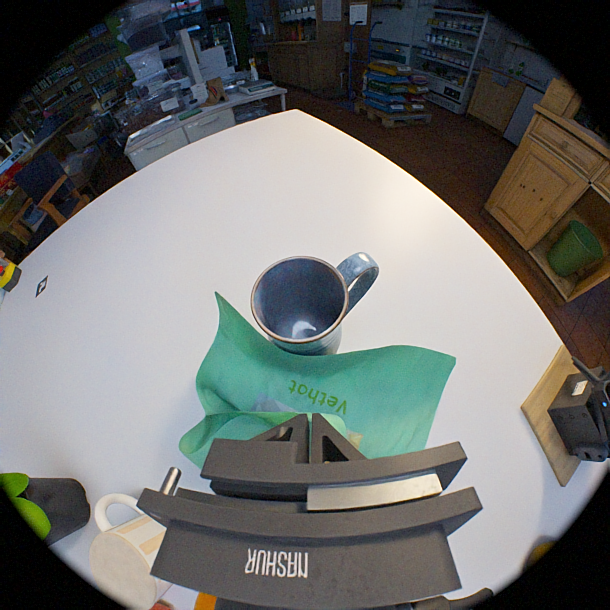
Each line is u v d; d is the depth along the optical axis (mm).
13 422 241
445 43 1779
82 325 334
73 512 156
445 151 1764
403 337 285
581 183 560
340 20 1731
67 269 414
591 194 663
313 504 51
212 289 340
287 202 413
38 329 342
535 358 244
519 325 271
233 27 3420
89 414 258
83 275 394
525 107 1494
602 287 975
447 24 1538
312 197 415
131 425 253
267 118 641
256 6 3087
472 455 205
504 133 1977
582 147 481
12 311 384
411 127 2021
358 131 1949
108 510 190
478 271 319
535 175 780
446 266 328
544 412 200
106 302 351
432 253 340
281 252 360
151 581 89
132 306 341
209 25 2993
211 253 372
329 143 516
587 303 943
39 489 134
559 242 879
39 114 2250
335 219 384
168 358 296
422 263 333
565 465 157
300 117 622
